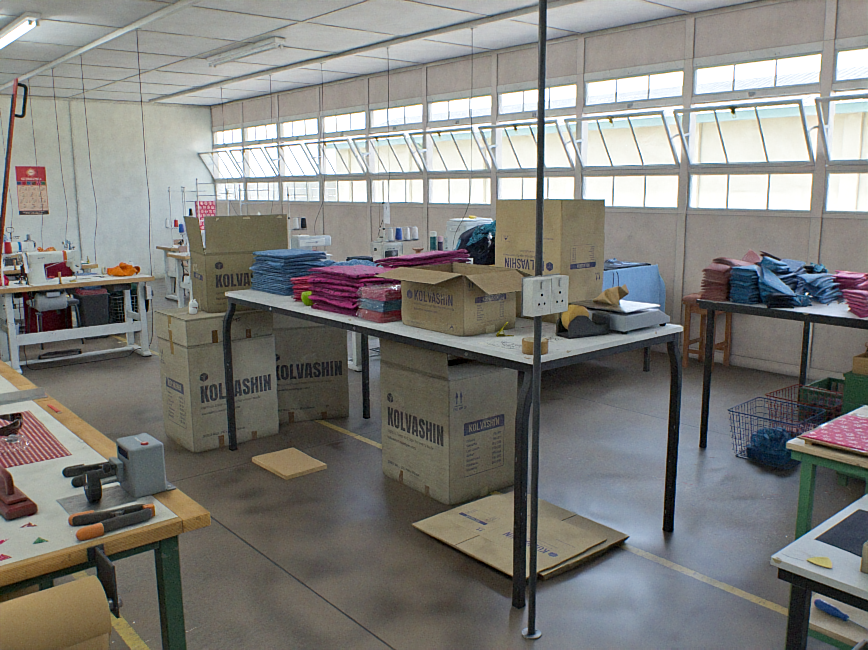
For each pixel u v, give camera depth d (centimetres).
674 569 315.9
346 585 305.7
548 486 405.3
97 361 706.9
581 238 339.0
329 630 274.4
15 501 154.9
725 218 663.1
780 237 628.5
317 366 517.3
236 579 310.7
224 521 365.2
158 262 1356.3
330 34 748.4
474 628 275.1
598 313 317.1
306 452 460.2
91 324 809.1
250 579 310.7
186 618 282.3
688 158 676.0
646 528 354.2
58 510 157.4
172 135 1341.7
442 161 915.6
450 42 795.8
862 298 377.9
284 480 416.3
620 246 749.5
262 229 471.2
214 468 434.6
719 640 265.7
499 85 842.9
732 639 266.2
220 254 462.3
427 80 932.1
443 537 337.4
